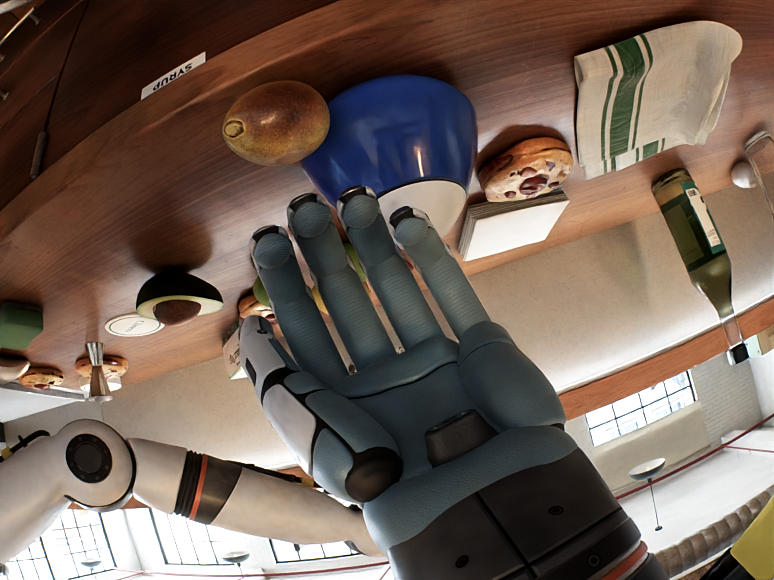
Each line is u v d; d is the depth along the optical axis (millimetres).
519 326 747
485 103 353
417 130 284
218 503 381
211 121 291
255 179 373
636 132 432
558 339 725
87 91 375
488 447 113
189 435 838
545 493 93
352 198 147
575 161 485
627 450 6185
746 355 489
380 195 298
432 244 169
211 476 390
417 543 97
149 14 387
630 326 698
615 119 398
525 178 445
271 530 401
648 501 5338
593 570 68
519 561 74
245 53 267
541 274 760
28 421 977
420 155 288
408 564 94
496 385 131
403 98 282
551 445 106
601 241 747
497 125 388
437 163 292
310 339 175
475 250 608
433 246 170
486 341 155
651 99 372
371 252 177
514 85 337
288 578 6838
